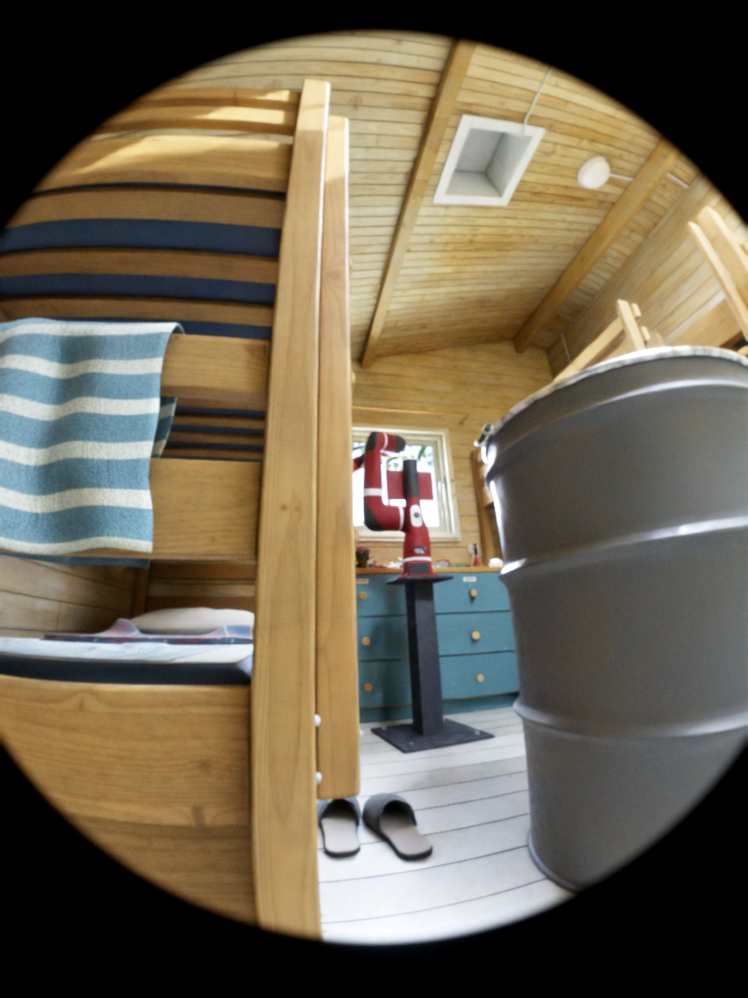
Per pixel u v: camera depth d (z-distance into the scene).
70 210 0.696
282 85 1.245
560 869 0.543
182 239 0.828
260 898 0.319
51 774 0.330
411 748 1.402
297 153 0.696
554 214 2.256
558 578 0.655
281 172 0.694
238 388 0.521
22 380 0.432
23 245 0.759
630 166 1.986
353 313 2.620
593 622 0.588
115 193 0.685
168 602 2.215
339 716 0.458
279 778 0.365
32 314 0.949
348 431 0.590
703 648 0.483
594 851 0.496
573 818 0.547
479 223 2.188
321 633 0.486
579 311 3.125
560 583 0.650
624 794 0.490
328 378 0.614
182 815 0.348
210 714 0.388
